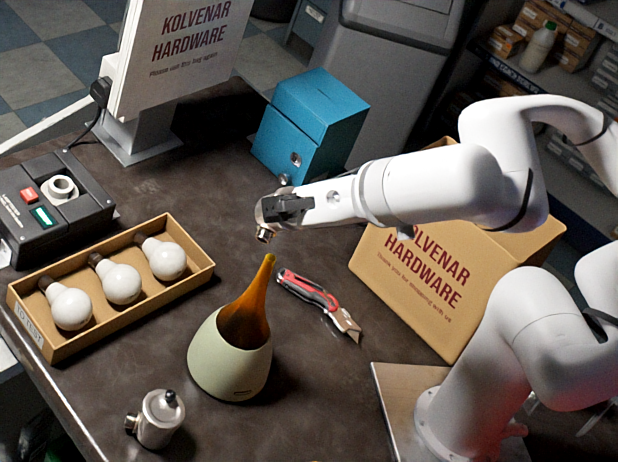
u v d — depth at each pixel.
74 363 1.209
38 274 1.278
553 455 1.255
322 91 1.582
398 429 1.224
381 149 2.860
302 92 1.565
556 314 1.046
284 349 1.305
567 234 2.942
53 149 1.554
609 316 1.019
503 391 1.117
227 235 1.473
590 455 1.269
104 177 1.523
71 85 3.074
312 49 3.515
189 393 1.210
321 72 1.632
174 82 1.478
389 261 1.397
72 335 1.241
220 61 1.535
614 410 1.346
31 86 3.021
